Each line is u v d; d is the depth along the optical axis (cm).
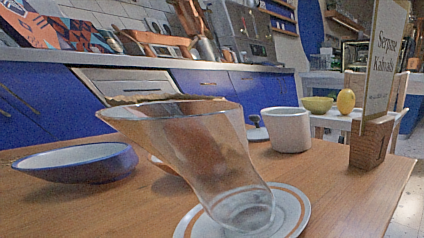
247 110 161.9
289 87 194.4
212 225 12.2
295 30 224.2
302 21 229.1
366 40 218.9
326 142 30.9
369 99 16.5
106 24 108.2
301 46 243.1
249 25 151.4
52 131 82.1
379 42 13.6
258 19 155.8
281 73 178.5
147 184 17.9
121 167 17.3
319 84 95.0
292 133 23.6
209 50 125.0
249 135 29.3
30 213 13.9
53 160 16.8
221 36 150.6
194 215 12.2
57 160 17.1
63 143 26.8
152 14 121.9
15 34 68.6
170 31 128.7
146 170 20.4
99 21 105.8
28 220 13.3
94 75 86.9
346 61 353.7
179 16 121.0
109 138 29.3
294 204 14.0
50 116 80.2
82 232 12.5
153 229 12.9
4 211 14.0
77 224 13.1
